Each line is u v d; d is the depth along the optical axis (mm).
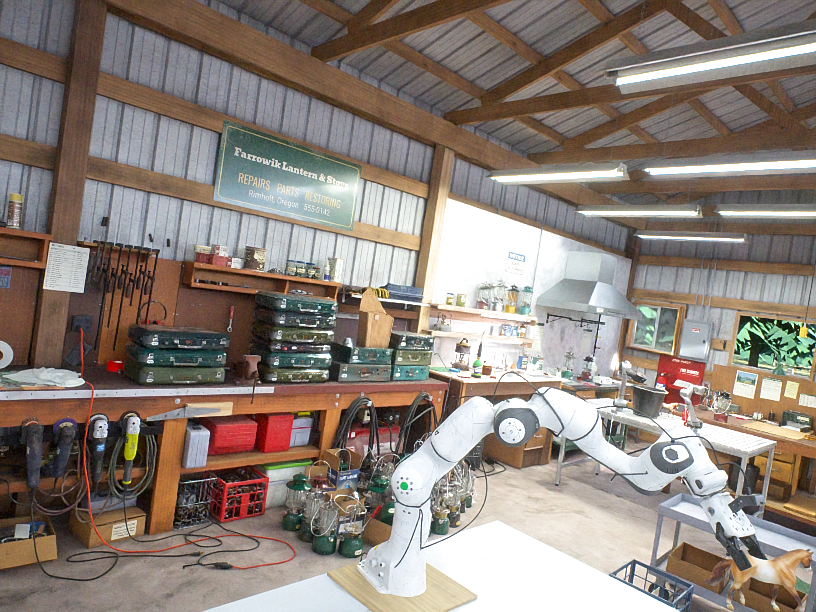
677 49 2323
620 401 5216
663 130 6368
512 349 6697
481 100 5227
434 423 5041
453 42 4574
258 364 4002
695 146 5230
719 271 7840
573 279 7181
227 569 3162
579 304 6495
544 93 5418
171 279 3908
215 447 3785
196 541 3415
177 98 3803
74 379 3185
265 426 3975
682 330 7999
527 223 6772
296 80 4206
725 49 2188
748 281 7570
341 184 4820
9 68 3189
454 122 5452
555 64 4672
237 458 3780
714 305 7814
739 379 7502
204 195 4015
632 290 8662
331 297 4744
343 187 4838
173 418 3375
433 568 1759
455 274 5820
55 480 2990
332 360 4472
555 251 7073
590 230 7914
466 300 5995
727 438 4819
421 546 1590
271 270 4300
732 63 2252
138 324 3468
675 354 8121
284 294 4057
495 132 6100
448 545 1962
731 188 6335
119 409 3197
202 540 3445
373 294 4748
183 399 3448
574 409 1465
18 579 2788
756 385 7355
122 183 3635
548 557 1986
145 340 3276
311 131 4596
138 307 3598
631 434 8496
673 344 8029
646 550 4309
